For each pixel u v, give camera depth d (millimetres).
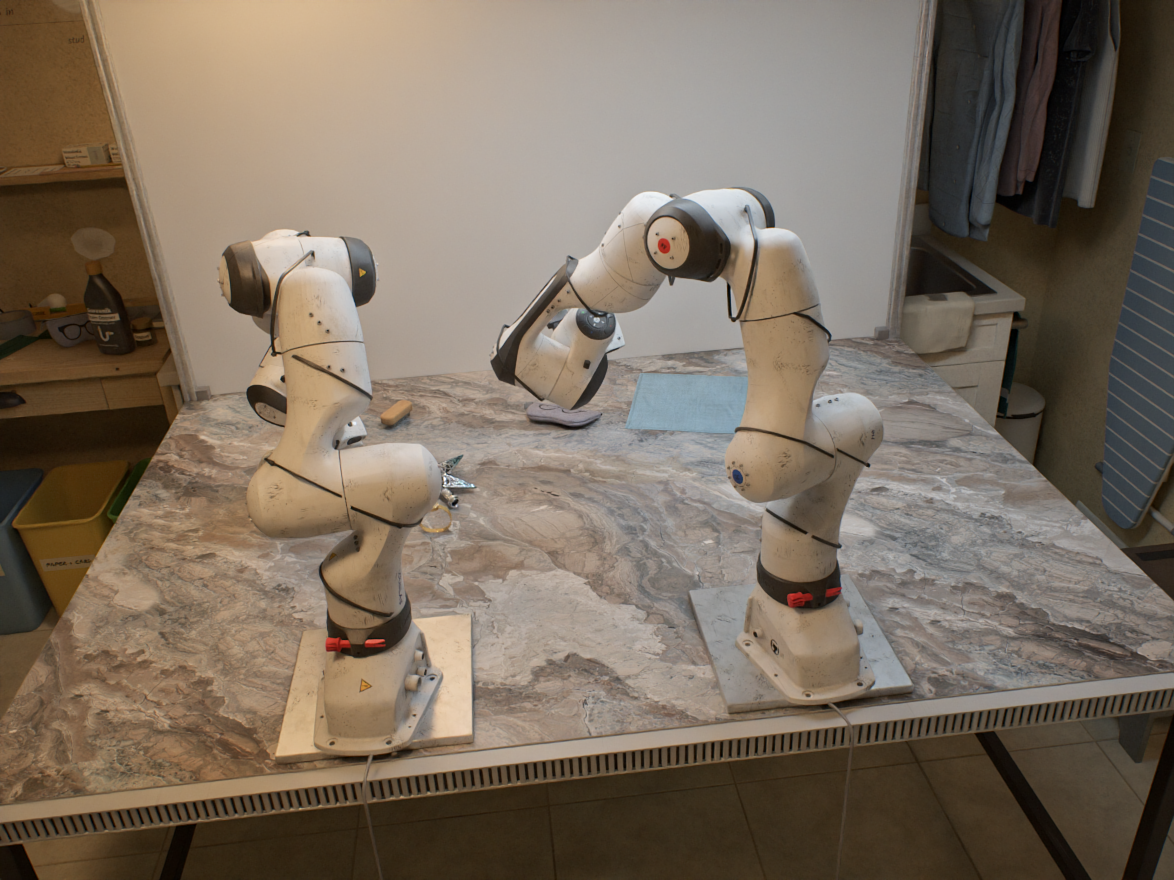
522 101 2223
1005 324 2714
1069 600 1591
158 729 1440
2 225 2905
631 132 2279
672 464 2046
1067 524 1780
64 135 2808
